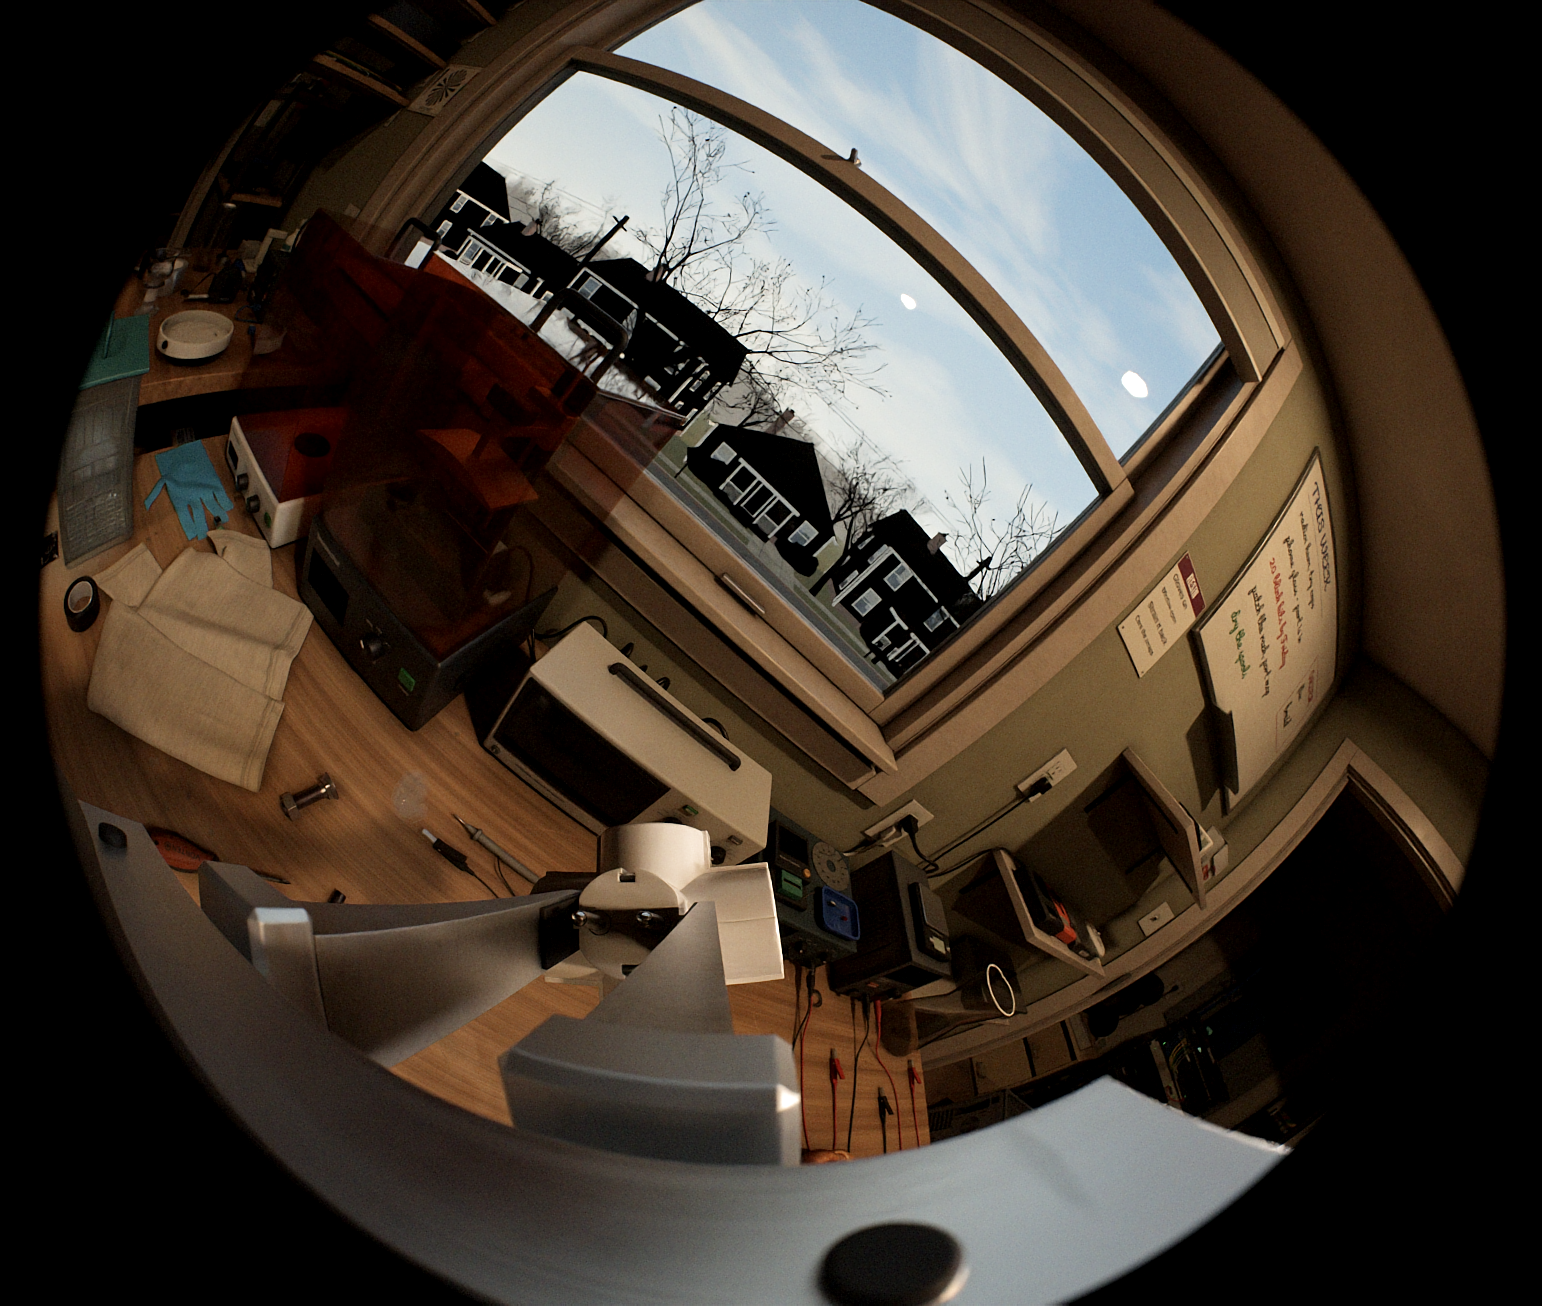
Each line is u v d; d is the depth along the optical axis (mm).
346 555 274
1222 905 630
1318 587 468
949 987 778
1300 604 493
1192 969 1096
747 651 554
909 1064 444
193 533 167
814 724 632
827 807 719
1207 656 560
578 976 114
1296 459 388
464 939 58
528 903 88
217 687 158
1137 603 544
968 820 726
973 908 853
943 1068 1251
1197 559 504
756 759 684
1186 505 460
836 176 375
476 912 68
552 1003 263
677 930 81
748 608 625
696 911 104
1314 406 326
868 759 674
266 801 170
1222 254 249
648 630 605
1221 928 1113
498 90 228
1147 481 513
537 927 88
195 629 145
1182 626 548
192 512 168
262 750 183
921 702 664
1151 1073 632
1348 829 627
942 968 473
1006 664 597
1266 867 571
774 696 617
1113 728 636
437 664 307
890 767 617
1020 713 629
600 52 231
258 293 207
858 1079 378
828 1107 318
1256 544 474
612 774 399
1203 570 509
